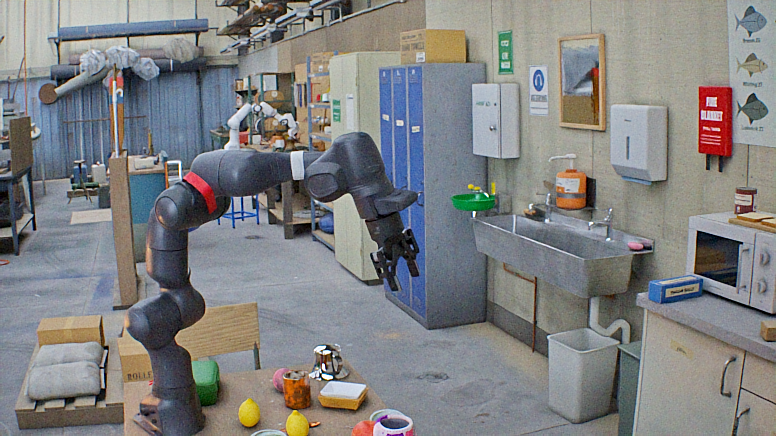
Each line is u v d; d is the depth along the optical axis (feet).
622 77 11.487
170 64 48.319
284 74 36.666
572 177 12.408
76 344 13.067
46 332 13.455
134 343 12.275
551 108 13.680
